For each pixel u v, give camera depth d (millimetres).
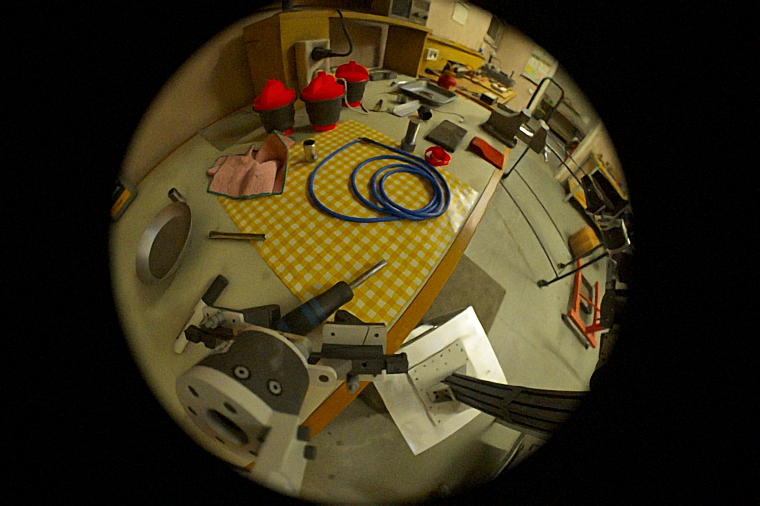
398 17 345
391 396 490
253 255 224
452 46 794
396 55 624
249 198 263
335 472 579
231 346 68
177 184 268
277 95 257
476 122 495
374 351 111
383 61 685
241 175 264
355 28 455
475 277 1227
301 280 217
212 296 179
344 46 511
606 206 150
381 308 212
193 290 189
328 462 614
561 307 1171
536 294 1212
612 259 173
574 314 1016
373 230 258
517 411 195
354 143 343
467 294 1164
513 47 1229
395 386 507
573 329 1073
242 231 237
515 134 438
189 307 178
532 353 986
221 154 313
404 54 601
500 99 818
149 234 188
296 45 247
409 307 217
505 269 1287
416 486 535
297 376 78
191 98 276
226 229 236
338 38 460
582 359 922
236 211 250
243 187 254
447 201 290
